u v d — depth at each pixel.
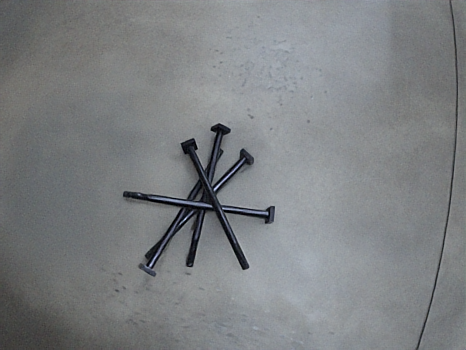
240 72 0.565
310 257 0.478
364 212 0.495
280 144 0.527
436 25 0.603
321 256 0.478
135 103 0.551
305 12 0.604
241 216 0.496
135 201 0.504
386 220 0.491
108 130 0.537
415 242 0.480
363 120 0.539
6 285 0.464
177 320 0.454
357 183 0.508
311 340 0.443
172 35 0.590
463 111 0.545
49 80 0.568
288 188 0.507
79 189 0.509
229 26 0.594
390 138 0.529
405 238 0.482
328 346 0.440
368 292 0.461
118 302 0.461
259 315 0.455
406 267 0.469
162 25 0.597
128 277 0.471
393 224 0.489
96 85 0.562
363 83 0.559
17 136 0.537
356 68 0.568
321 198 0.502
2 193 0.508
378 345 0.437
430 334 0.437
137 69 0.570
